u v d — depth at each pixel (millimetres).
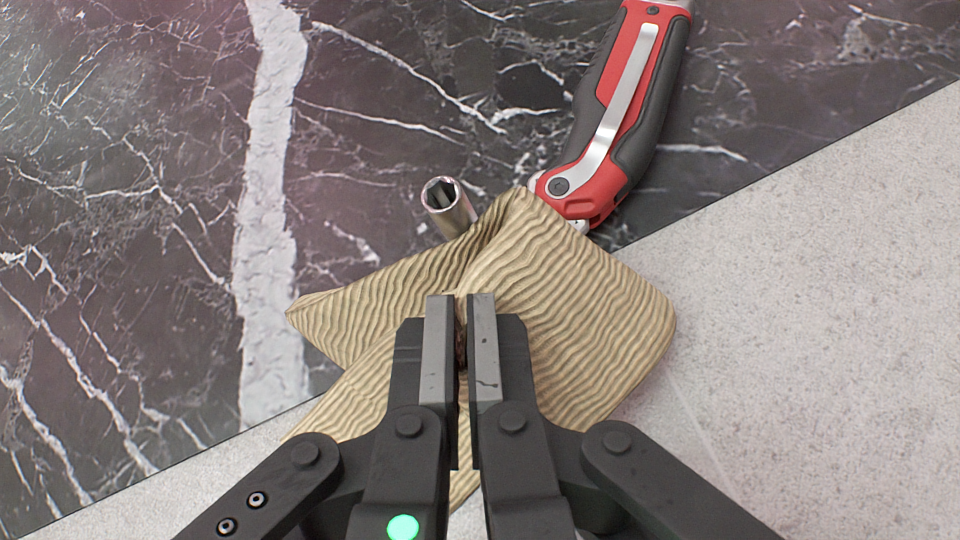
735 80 236
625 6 235
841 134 220
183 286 256
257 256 253
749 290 211
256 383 234
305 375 231
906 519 177
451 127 254
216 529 95
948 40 223
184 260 260
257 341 240
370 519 92
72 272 272
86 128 301
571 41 257
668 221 223
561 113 246
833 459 188
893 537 177
